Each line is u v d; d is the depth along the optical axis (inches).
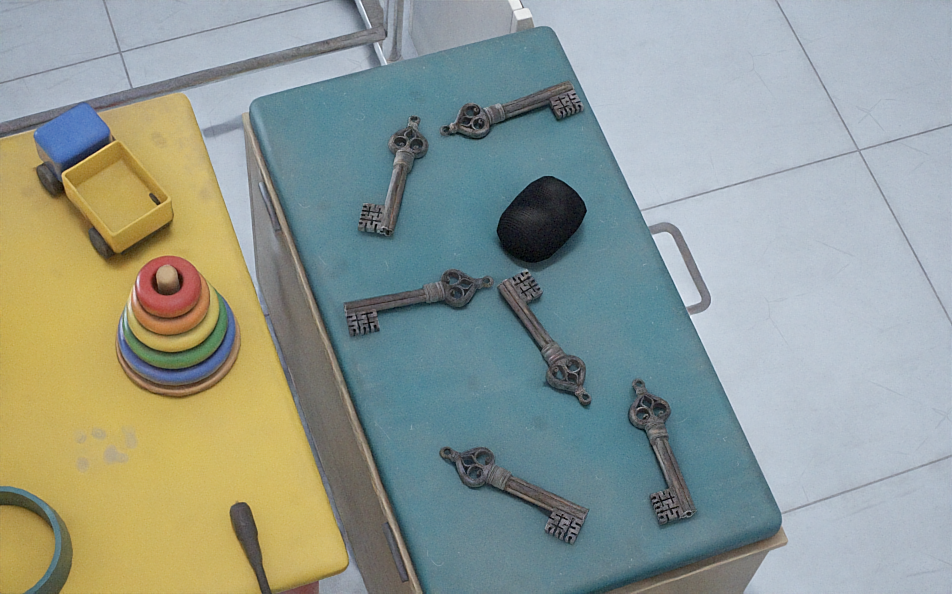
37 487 61.52
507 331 67.40
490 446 65.09
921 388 86.90
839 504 83.66
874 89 95.46
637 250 69.46
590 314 67.97
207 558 60.70
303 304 71.19
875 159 93.26
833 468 84.54
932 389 86.91
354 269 68.27
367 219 68.68
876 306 88.97
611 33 96.08
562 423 65.71
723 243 90.16
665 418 65.51
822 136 93.74
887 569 82.22
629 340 67.54
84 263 65.87
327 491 82.40
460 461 64.20
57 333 64.42
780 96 94.81
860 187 92.34
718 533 64.02
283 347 82.43
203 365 62.71
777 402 86.04
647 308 68.25
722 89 94.77
